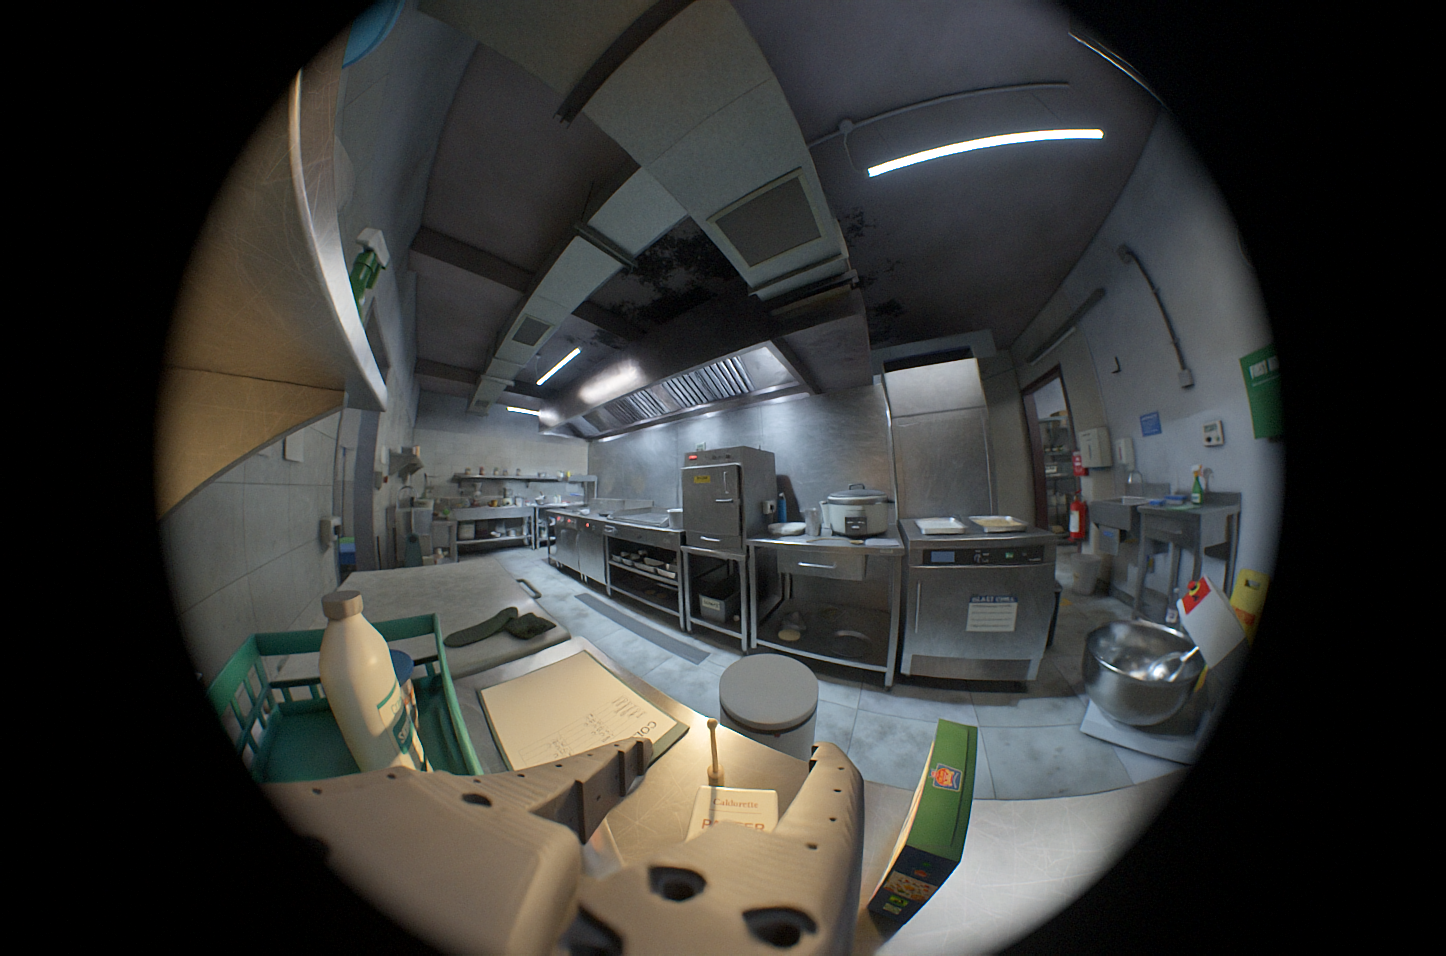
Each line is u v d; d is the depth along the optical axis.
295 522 0.297
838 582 1.904
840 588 1.889
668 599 2.158
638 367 2.190
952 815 0.064
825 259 1.012
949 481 1.556
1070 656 0.700
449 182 0.747
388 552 1.487
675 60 0.303
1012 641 0.755
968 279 1.609
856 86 0.556
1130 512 0.692
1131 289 0.572
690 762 0.228
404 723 0.109
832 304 1.261
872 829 0.117
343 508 1.876
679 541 1.921
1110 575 0.960
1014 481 2.468
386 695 0.103
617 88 0.354
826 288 1.178
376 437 1.154
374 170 0.261
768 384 2.313
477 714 0.236
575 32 0.191
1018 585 0.791
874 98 0.589
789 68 0.530
